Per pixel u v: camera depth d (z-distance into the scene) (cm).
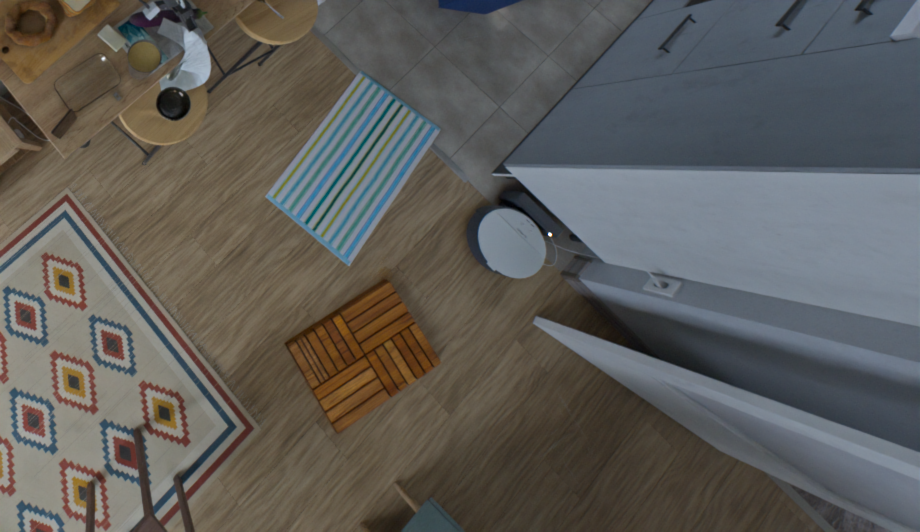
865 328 109.6
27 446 159.3
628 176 137.4
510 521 155.7
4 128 129.0
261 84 194.9
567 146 159.9
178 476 156.4
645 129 141.7
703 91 138.1
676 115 137.8
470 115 192.5
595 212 156.5
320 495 157.0
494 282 175.5
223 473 158.3
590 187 151.3
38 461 158.1
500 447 161.3
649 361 135.6
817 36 126.1
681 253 140.4
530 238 172.1
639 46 177.5
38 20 101.8
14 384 164.1
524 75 197.4
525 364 168.3
